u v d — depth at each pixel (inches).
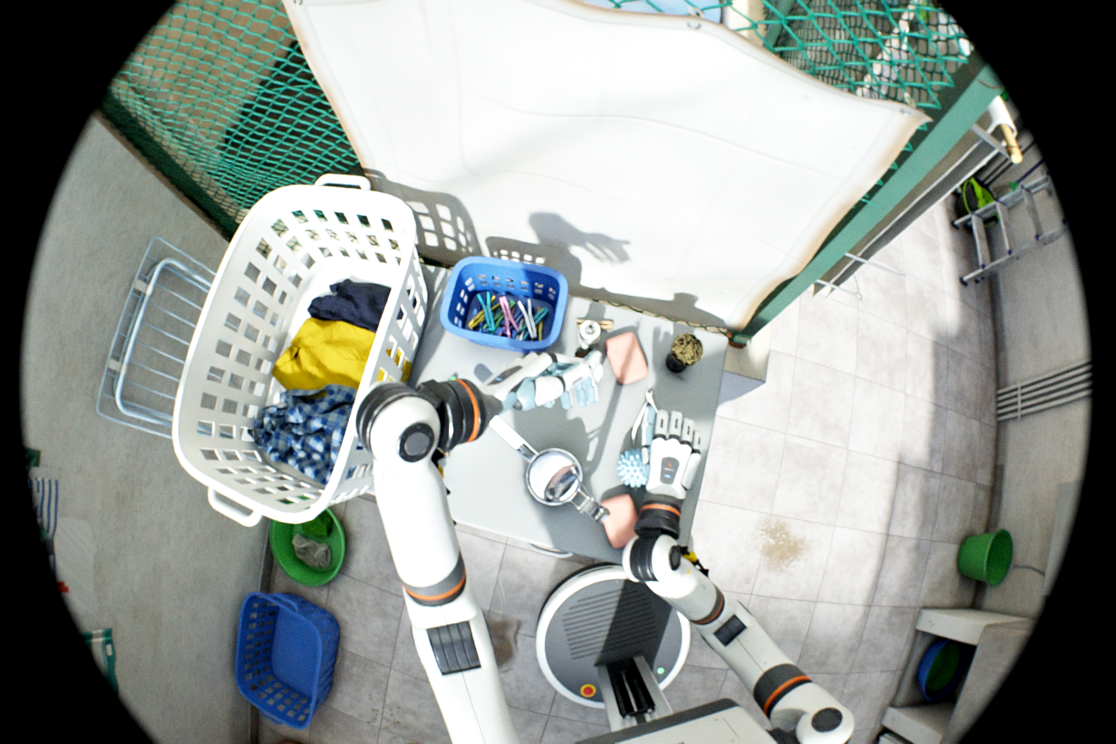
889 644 64.23
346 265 39.68
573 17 16.29
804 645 65.43
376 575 69.08
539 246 38.41
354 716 63.30
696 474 35.87
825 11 30.10
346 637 66.65
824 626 66.00
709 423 36.69
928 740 44.35
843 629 65.64
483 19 17.90
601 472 36.01
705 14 66.28
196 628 47.40
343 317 37.48
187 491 46.38
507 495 35.70
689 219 29.11
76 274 24.25
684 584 25.73
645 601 58.66
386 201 29.51
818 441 72.97
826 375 75.28
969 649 58.92
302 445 35.18
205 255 42.63
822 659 64.61
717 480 71.93
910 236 81.77
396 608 67.96
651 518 26.10
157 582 39.87
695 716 23.87
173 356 41.10
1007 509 63.09
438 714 63.92
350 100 24.84
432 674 20.37
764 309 39.92
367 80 22.86
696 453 28.06
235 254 29.63
